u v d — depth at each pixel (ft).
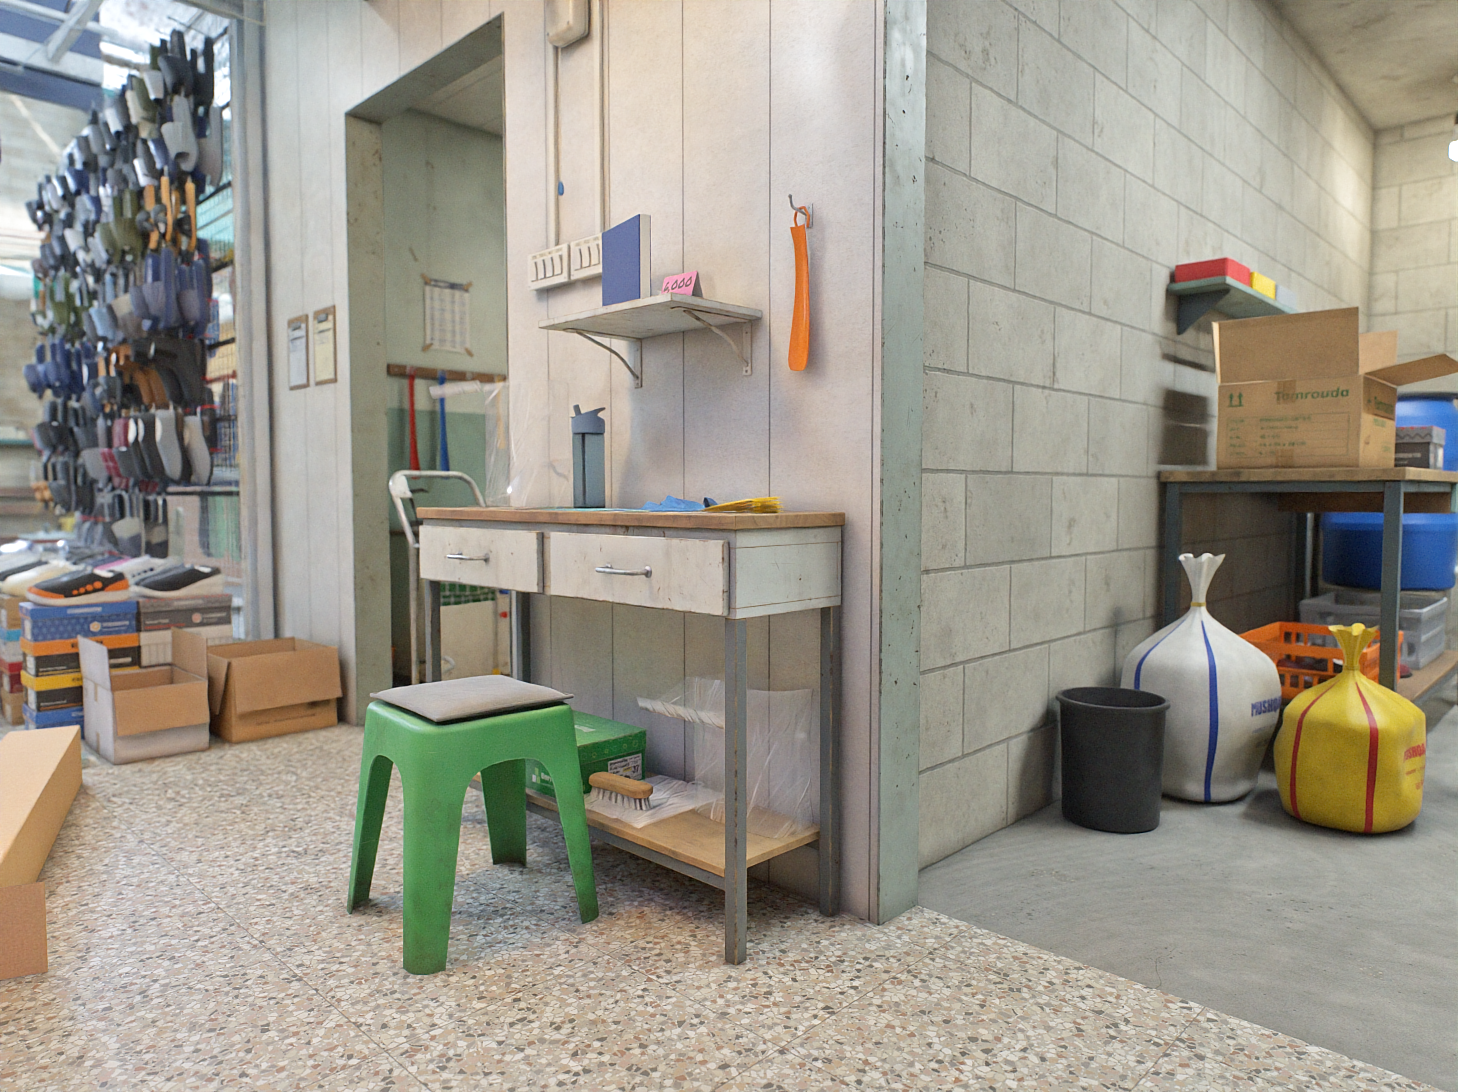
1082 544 8.280
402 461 13.231
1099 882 6.418
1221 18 10.313
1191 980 5.130
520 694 5.758
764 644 6.360
